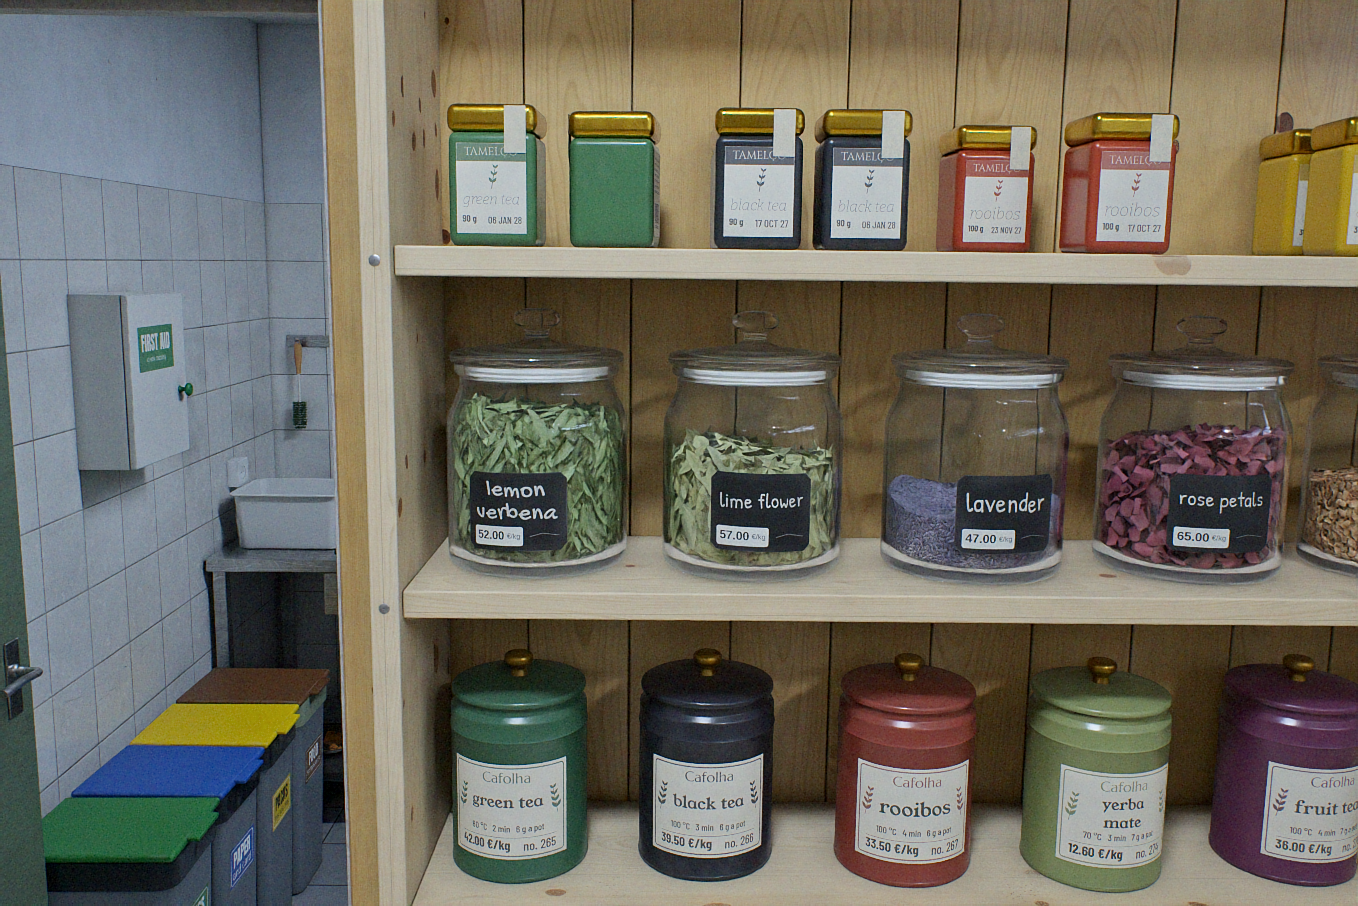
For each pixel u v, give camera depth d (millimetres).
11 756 2284
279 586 4347
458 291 1063
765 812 1011
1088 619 914
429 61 989
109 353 2816
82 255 2868
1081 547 1072
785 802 1137
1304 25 1034
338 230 1056
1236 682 1028
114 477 3045
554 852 989
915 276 872
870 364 1076
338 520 1100
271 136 4109
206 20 3618
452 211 889
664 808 991
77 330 2807
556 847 990
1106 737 960
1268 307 1072
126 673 3124
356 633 1114
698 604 909
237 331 3899
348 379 1077
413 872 959
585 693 1032
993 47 1035
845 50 1034
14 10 1121
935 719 966
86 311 2800
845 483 1093
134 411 2844
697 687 991
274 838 3127
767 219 891
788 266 870
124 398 2833
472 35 1029
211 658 3706
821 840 1063
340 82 1037
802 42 1032
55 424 2750
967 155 973
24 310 2613
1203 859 1037
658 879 992
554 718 973
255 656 4102
